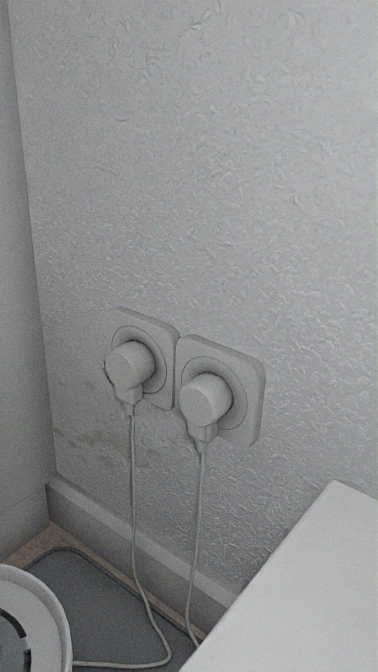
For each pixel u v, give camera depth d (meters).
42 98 0.475
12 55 0.478
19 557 0.674
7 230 0.529
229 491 0.509
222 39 0.356
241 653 0.255
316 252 0.369
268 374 0.432
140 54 0.398
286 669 0.249
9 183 0.514
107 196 0.470
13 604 0.493
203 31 0.362
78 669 0.555
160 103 0.403
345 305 0.370
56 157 0.491
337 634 0.264
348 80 0.318
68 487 0.678
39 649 0.458
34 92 0.479
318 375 0.403
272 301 0.405
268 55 0.341
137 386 0.496
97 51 0.421
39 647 0.460
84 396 0.599
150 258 0.465
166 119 0.405
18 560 0.670
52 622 0.478
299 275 0.383
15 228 0.535
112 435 0.593
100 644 0.578
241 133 0.371
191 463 0.529
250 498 0.495
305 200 0.361
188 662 0.251
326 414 0.411
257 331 0.423
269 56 0.341
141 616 0.607
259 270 0.402
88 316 0.545
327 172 0.345
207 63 0.368
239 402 0.446
